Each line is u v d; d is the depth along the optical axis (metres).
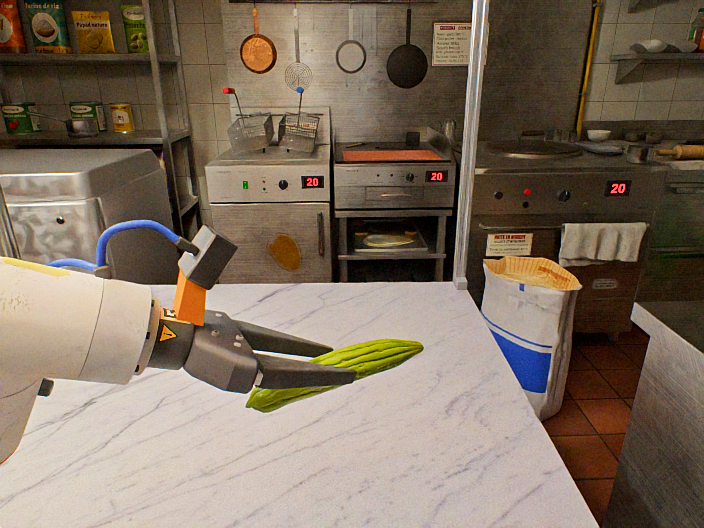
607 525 0.919
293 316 1.160
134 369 0.351
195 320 0.390
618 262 2.112
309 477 0.696
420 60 2.603
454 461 0.724
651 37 2.634
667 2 2.573
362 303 1.224
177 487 0.680
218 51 2.568
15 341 0.307
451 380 0.915
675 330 0.725
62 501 0.658
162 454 0.739
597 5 2.530
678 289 2.375
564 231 2.056
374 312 1.177
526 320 1.747
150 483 0.687
